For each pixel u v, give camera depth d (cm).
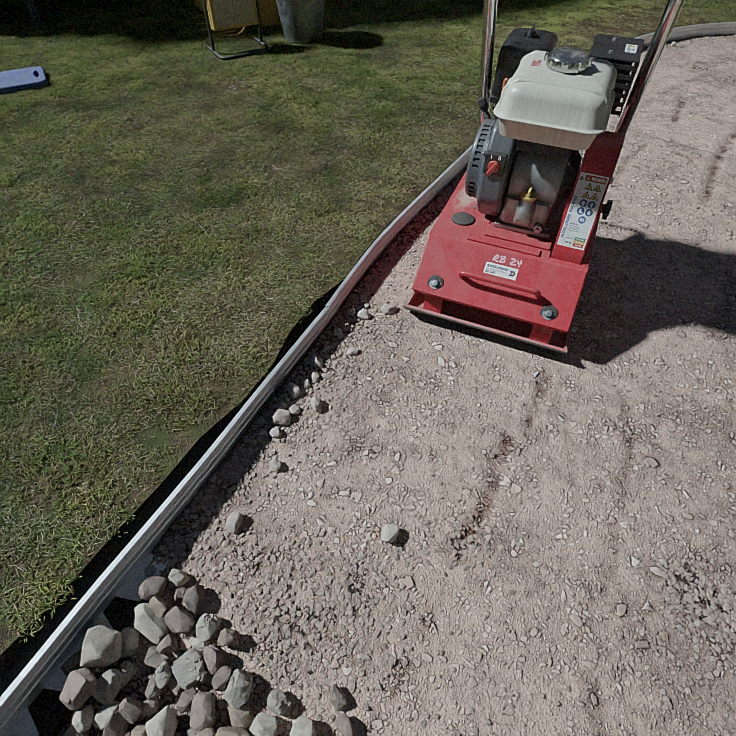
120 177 177.8
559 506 104.1
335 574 95.5
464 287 128.8
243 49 262.7
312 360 127.3
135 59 248.2
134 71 241.0
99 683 82.1
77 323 129.9
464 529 101.0
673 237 165.9
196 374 118.6
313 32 265.0
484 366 129.0
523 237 129.6
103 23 289.5
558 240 122.7
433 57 254.5
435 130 202.8
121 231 155.1
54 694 83.5
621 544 99.2
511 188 124.8
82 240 152.7
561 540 99.6
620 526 101.5
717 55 277.5
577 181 116.9
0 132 199.9
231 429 109.1
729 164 197.3
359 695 83.4
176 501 100.0
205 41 266.9
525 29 124.9
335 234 155.6
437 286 130.3
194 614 91.5
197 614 91.4
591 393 123.5
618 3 318.6
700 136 213.5
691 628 89.4
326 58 249.9
